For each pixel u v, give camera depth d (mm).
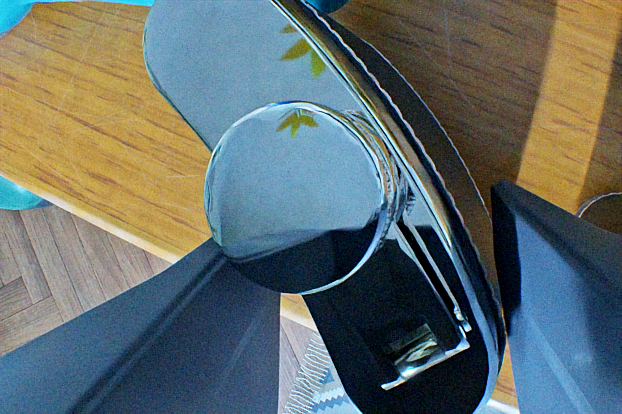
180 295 57
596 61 138
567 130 142
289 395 1084
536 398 65
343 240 59
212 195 62
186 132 175
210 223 63
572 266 50
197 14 76
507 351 154
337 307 69
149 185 181
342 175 58
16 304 1272
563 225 60
